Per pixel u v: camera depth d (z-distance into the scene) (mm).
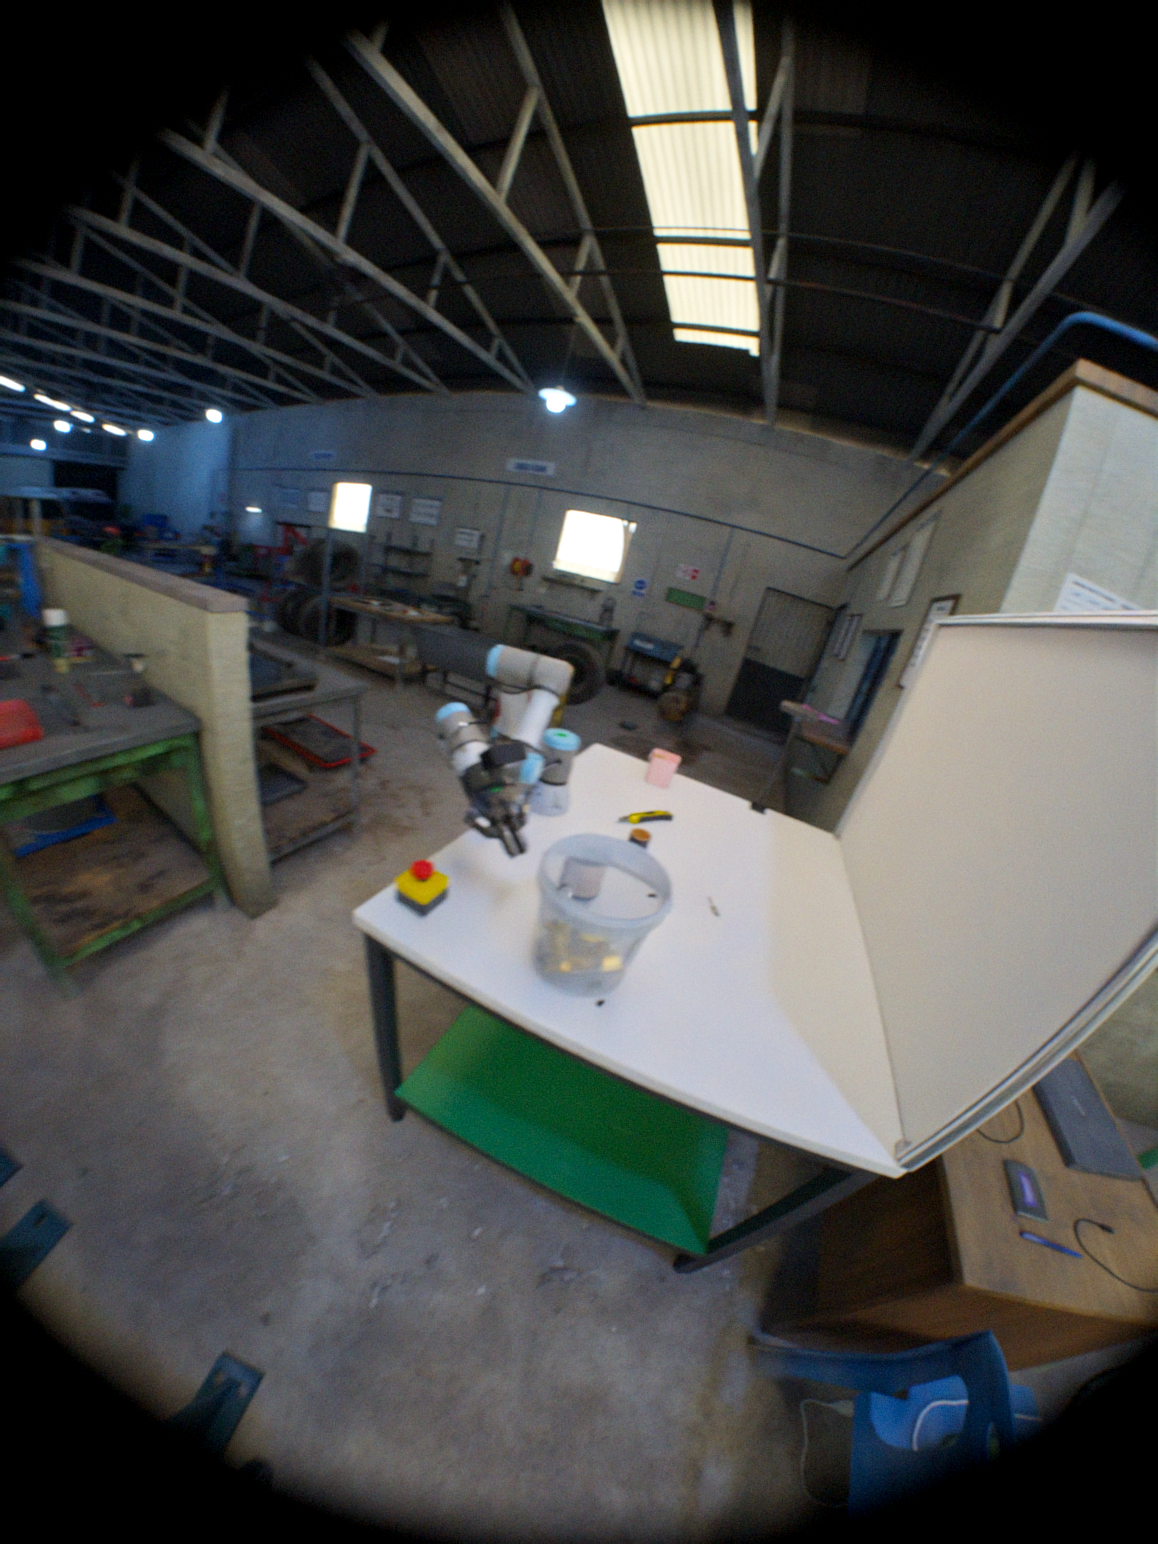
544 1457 450
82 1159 624
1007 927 514
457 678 5101
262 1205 737
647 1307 757
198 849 1518
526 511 6509
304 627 4427
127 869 1242
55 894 1025
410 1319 635
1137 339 622
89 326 3252
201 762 1255
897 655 2094
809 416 4546
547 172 2336
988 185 1425
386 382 6183
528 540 6659
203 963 1248
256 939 1420
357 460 7312
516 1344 640
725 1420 539
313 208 2740
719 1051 614
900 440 4258
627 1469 446
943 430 3776
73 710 967
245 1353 469
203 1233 630
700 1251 757
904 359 3168
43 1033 805
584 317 3390
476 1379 560
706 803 1447
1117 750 408
